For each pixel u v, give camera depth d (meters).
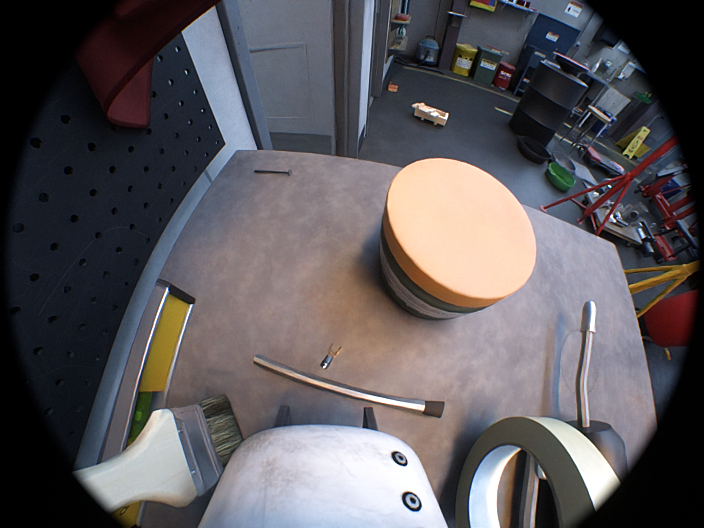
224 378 0.154
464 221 0.126
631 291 0.726
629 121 2.208
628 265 1.234
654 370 0.808
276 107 1.152
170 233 0.227
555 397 0.141
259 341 0.170
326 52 0.813
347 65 0.895
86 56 0.054
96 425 0.120
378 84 1.955
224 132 0.271
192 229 0.218
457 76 2.780
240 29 0.191
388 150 1.629
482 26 2.193
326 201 0.233
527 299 0.188
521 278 0.109
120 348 0.161
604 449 0.076
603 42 1.575
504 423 0.107
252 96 0.284
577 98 1.273
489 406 0.145
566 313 0.179
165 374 0.143
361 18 0.668
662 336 0.753
